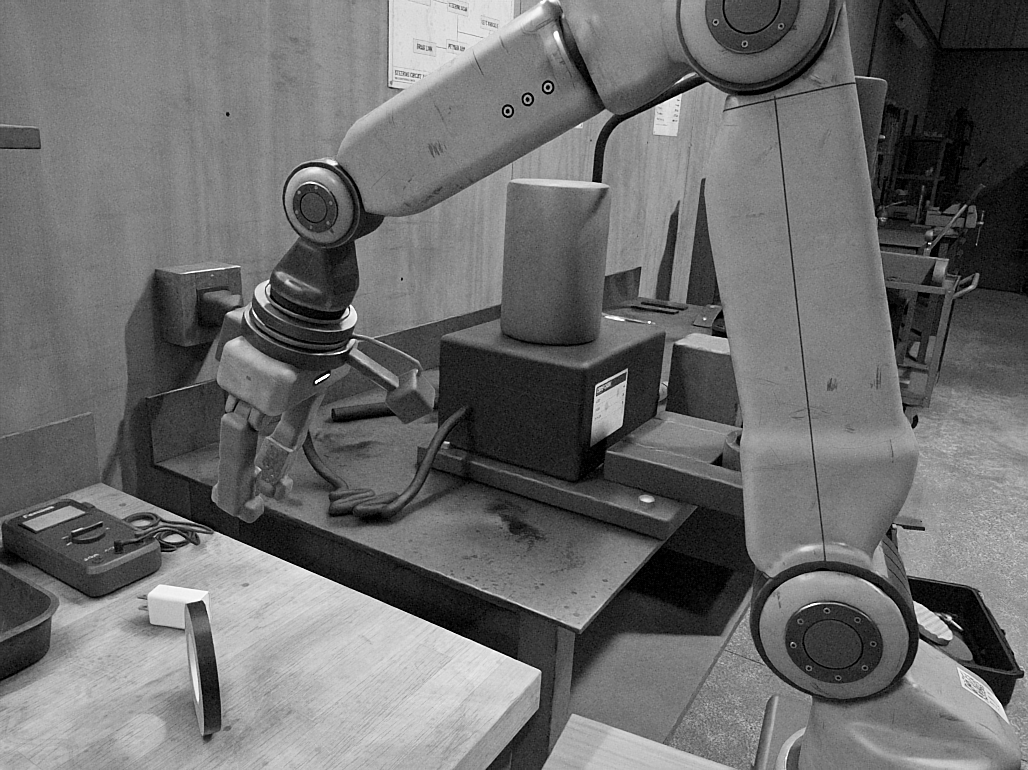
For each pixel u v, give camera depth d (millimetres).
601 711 1742
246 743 639
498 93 397
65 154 981
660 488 1052
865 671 389
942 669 424
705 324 2219
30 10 915
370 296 1521
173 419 1157
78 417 1031
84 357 1056
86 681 697
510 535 992
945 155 8167
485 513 1046
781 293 373
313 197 437
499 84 395
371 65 1403
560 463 1079
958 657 2151
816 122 349
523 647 910
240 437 488
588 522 1038
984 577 2784
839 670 393
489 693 711
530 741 937
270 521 1412
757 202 366
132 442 1143
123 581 834
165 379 1169
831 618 388
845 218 356
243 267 1250
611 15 368
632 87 374
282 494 569
